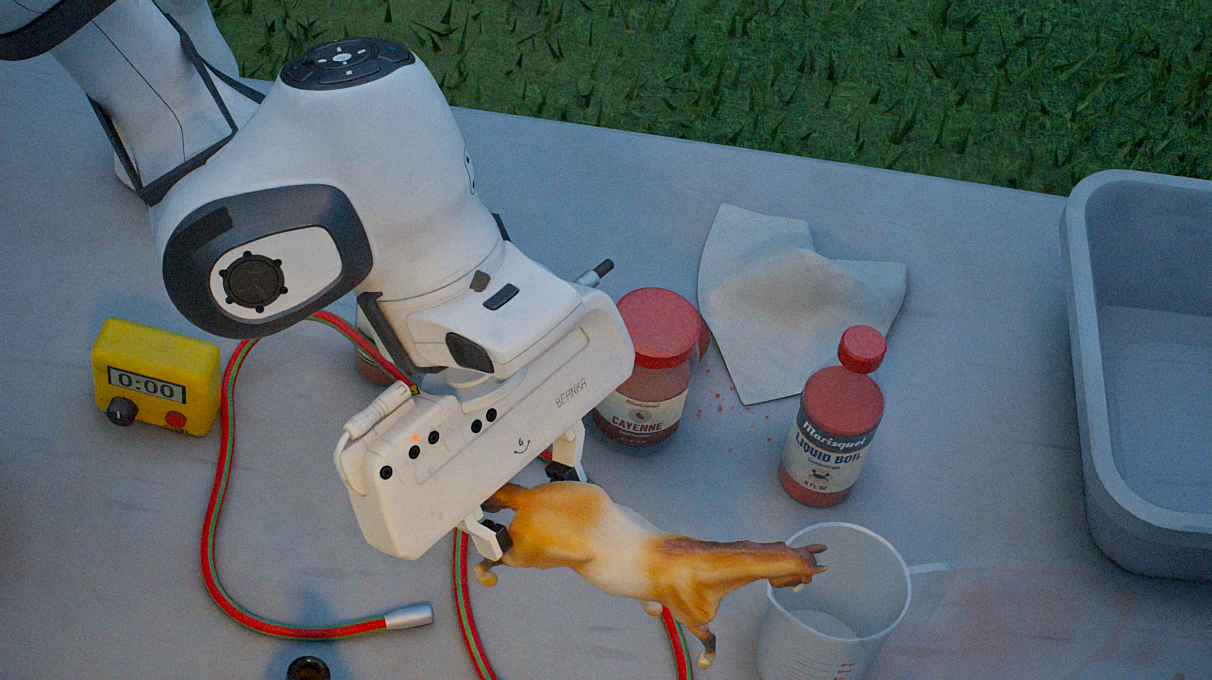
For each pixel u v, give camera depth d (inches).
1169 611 64.98
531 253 70.14
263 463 64.07
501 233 50.09
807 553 51.48
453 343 47.74
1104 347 70.68
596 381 52.68
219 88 49.70
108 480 62.99
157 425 64.21
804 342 69.27
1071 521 66.54
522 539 52.03
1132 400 69.44
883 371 69.11
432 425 49.45
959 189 74.26
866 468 66.77
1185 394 69.88
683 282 70.23
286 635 60.40
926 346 69.94
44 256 67.57
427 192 46.79
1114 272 70.84
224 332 47.08
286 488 63.66
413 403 49.67
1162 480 67.67
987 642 63.54
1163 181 68.63
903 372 69.19
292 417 65.18
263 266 46.07
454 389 50.48
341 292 47.12
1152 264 70.61
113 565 61.32
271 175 46.06
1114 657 63.75
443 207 47.15
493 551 51.98
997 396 69.09
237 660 60.06
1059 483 67.35
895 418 68.05
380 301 48.16
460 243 47.81
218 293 46.22
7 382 64.56
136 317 66.63
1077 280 65.63
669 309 63.31
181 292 46.45
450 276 47.76
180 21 63.24
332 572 62.17
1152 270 70.78
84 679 59.03
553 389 51.79
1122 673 63.45
